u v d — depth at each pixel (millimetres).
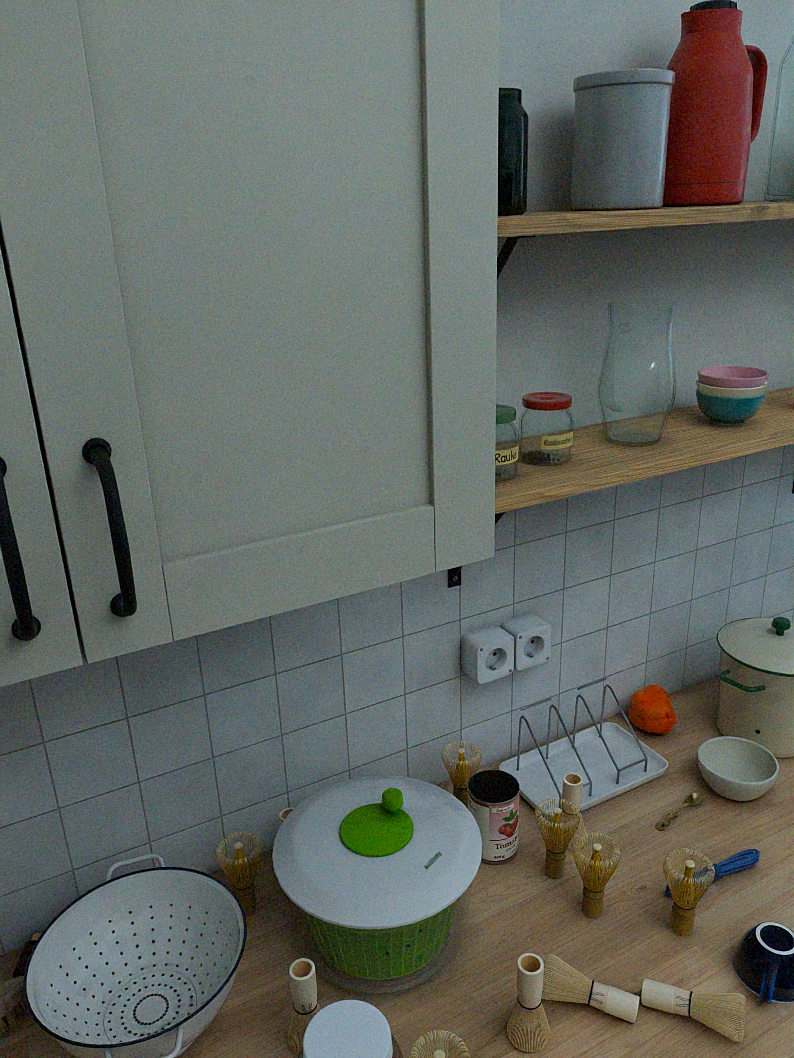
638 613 1472
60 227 568
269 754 1185
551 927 1091
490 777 1228
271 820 1223
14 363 580
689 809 1289
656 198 1022
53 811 1053
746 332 1395
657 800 1311
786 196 1343
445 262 716
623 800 1314
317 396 706
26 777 1021
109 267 590
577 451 1151
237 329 656
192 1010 977
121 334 608
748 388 1198
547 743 1396
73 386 603
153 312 622
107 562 655
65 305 584
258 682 1139
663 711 1431
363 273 692
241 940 952
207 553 701
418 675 1272
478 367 765
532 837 1245
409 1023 971
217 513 695
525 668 1314
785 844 1214
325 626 1163
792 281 1410
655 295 1275
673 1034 947
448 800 1098
